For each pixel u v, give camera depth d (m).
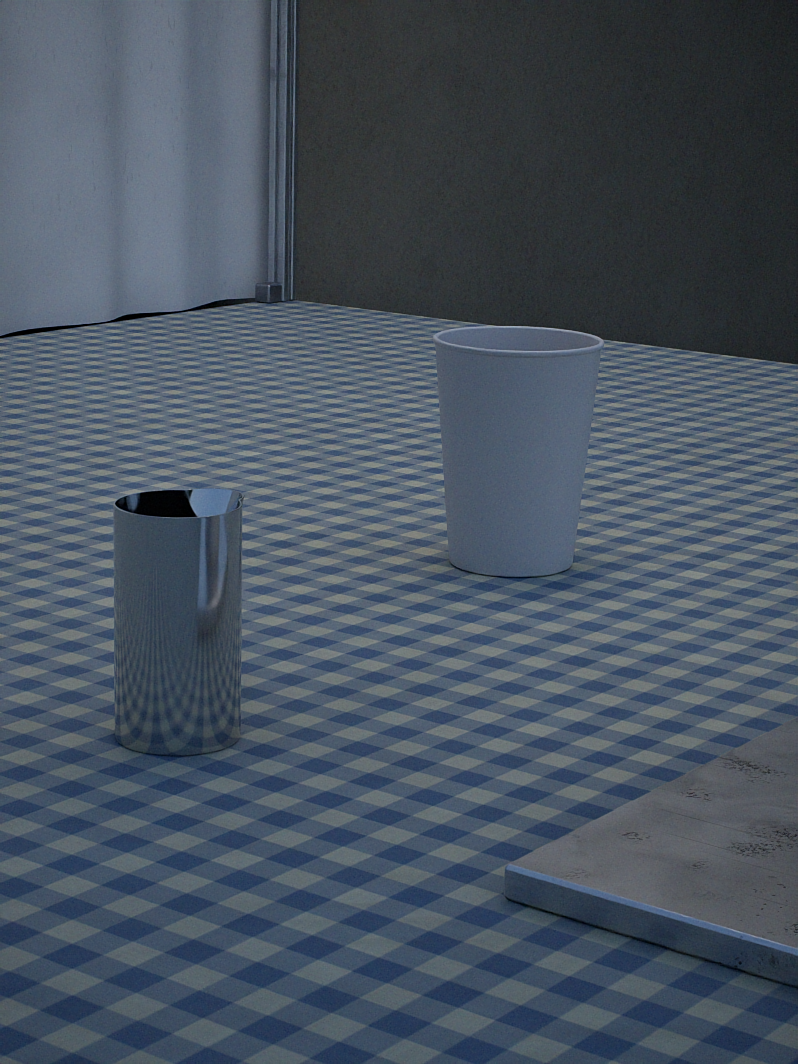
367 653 1.026
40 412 1.578
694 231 2.920
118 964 0.695
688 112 2.861
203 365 1.789
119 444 1.475
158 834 0.802
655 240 2.846
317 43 2.260
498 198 2.555
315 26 2.254
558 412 1.141
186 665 0.875
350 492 1.352
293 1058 0.637
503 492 1.149
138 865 0.773
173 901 0.744
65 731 0.909
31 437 1.491
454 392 1.149
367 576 1.160
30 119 1.913
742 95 2.965
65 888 0.752
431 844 0.799
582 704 0.960
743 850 0.765
